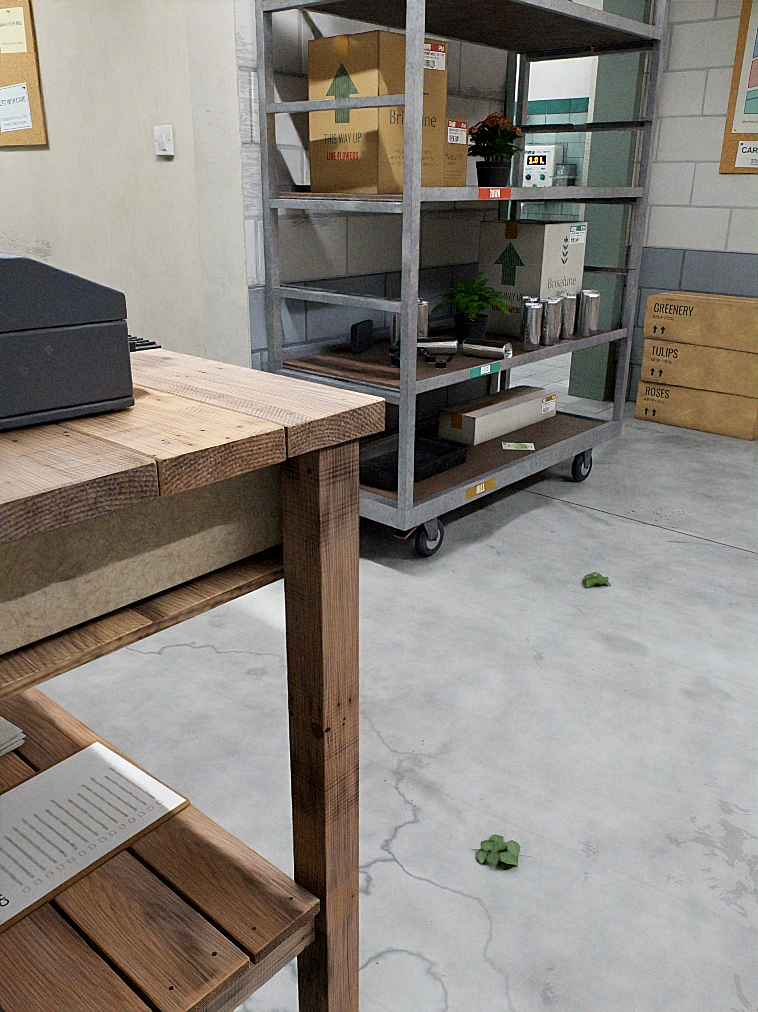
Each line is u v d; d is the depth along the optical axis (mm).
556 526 2932
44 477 647
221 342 2739
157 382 948
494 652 2148
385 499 2520
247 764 1730
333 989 1116
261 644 2175
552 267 3019
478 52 3147
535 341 2835
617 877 1458
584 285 4490
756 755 1771
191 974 942
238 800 1630
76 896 1043
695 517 3022
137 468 678
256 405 856
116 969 959
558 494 3231
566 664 2097
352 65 2285
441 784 1678
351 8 2412
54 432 760
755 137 3854
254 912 1022
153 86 2644
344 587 928
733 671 2074
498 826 1570
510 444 3087
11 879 1061
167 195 2738
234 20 2337
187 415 818
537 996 1244
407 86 2055
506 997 1242
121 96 2762
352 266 2922
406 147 2103
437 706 1926
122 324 800
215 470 739
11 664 742
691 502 3162
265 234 2515
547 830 1562
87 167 2992
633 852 1512
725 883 1447
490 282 3138
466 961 1299
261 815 1592
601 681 2027
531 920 1371
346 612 942
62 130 3034
